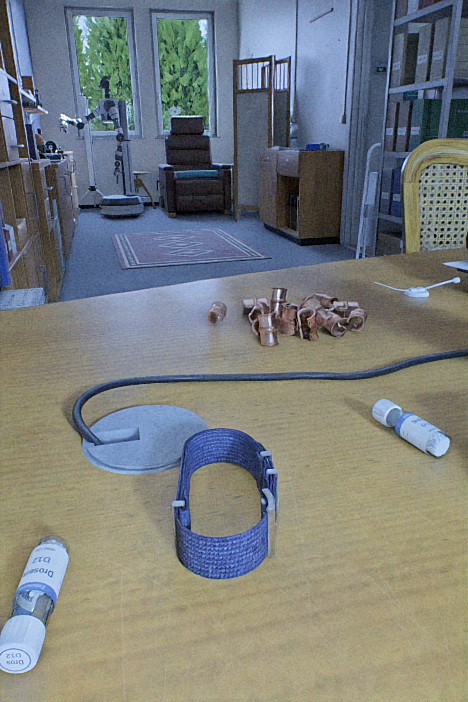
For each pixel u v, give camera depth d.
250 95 5.691
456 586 0.203
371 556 0.218
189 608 0.195
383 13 4.235
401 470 0.274
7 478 0.273
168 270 3.967
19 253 2.315
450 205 1.261
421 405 0.340
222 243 4.936
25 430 0.318
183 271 3.930
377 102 4.474
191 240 5.110
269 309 0.537
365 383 0.372
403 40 2.968
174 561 0.217
